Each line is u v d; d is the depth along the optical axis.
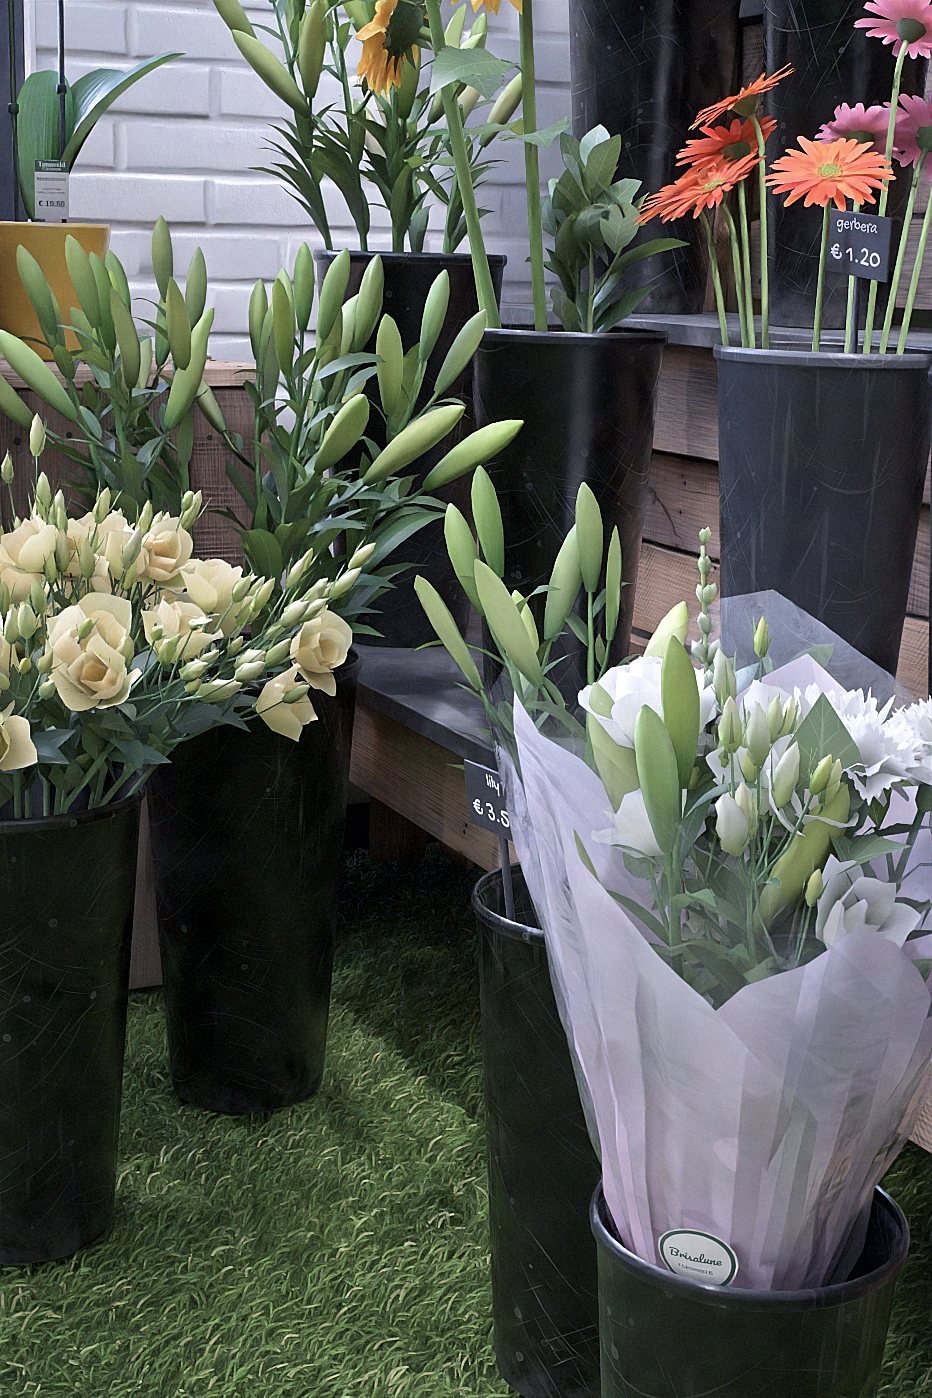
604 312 1.785
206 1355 1.421
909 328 1.998
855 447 1.452
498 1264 1.373
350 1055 1.967
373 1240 1.620
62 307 1.993
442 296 1.624
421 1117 1.830
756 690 0.958
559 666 1.739
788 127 1.868
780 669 1.088
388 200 1.999
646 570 2.168
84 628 1.231
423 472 2.076
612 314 1.783
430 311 1.629
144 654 1.479
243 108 2.345
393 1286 1.535
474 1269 1.550
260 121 2.360
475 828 1.836
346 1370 1.431
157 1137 1.767
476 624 2.277
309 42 1.925
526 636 1.369
